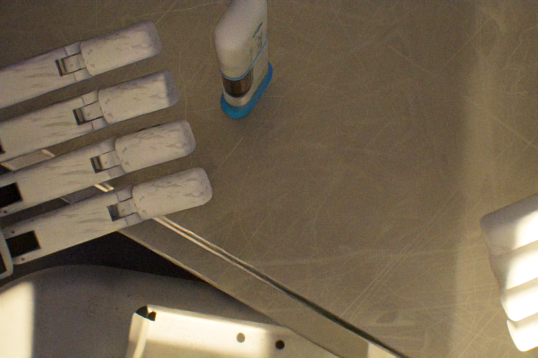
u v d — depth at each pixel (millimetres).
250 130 687
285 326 1116
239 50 564
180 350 1315
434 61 692
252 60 607
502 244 504
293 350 1316
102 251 1546
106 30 694
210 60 692
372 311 676
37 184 569
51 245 573
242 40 559
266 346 1316
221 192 683
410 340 674
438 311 676
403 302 676
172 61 692
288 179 684
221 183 684
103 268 1176
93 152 569
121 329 1158
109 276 1168
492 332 675
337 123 688
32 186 569
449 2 696
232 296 1122
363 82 691
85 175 570
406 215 682
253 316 1160
